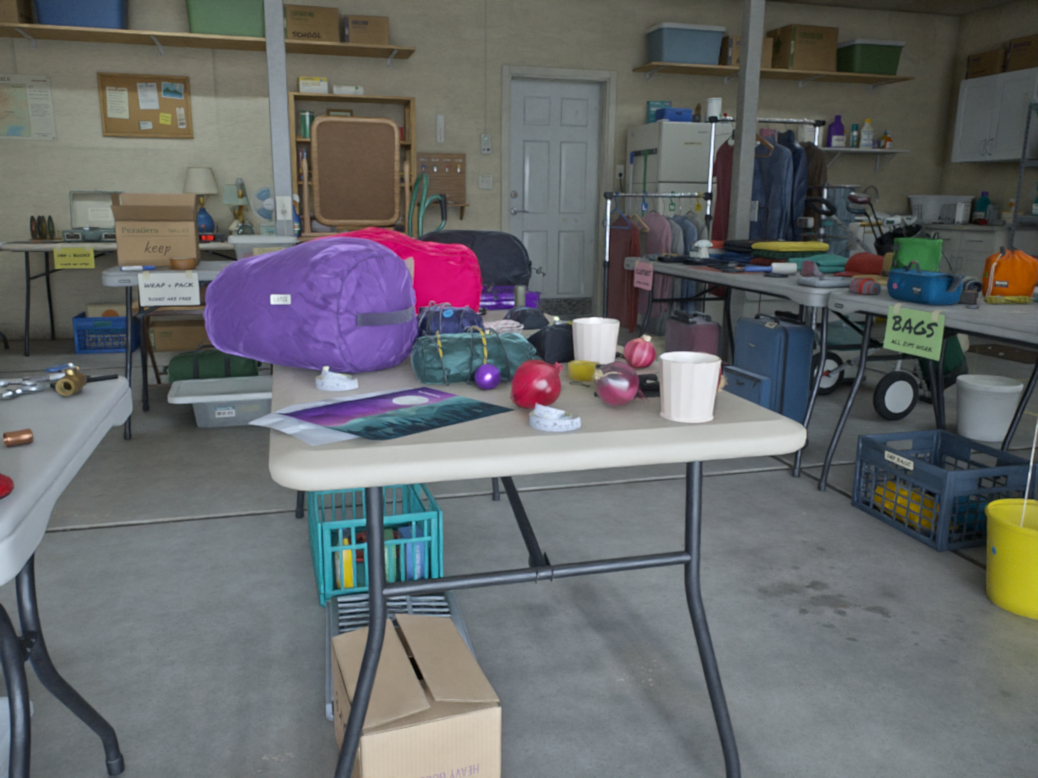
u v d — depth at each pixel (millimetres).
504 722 1709
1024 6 7066
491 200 6943
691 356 1232
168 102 6143
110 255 6270
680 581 2353
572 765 1581
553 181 7163
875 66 7226
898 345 2617
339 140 4309
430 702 1410
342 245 1452
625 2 6883
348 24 6085
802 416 3570
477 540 2623
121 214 3637
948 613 2184
